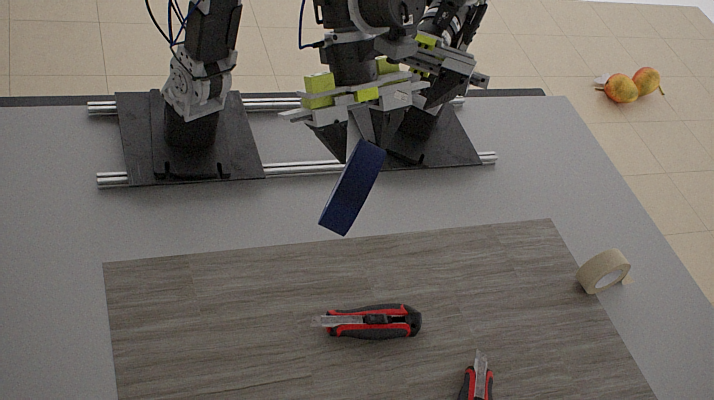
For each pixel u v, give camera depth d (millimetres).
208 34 1061
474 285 1246
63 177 1180
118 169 1219
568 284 1302
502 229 1353
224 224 1199
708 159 3069
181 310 1072
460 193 1390
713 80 3525
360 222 1277
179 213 1190
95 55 2547
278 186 1285
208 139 1241
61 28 2596
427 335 1153
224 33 1089
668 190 2858
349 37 842
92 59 2530
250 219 1219
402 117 918
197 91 1132
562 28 3492
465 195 1390
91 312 1035
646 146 3018
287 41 2878
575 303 1276
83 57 2525
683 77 3472
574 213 1434
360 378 1072
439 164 1390
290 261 1181
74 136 1243
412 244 1272
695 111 3296
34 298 1027
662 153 3014
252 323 1088
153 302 1069
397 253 1250
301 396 1029
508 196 1419
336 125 871
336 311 1113
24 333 989
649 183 2857
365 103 898
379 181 1357
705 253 2663
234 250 1168
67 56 2509
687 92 3389
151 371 998
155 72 2567
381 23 797
